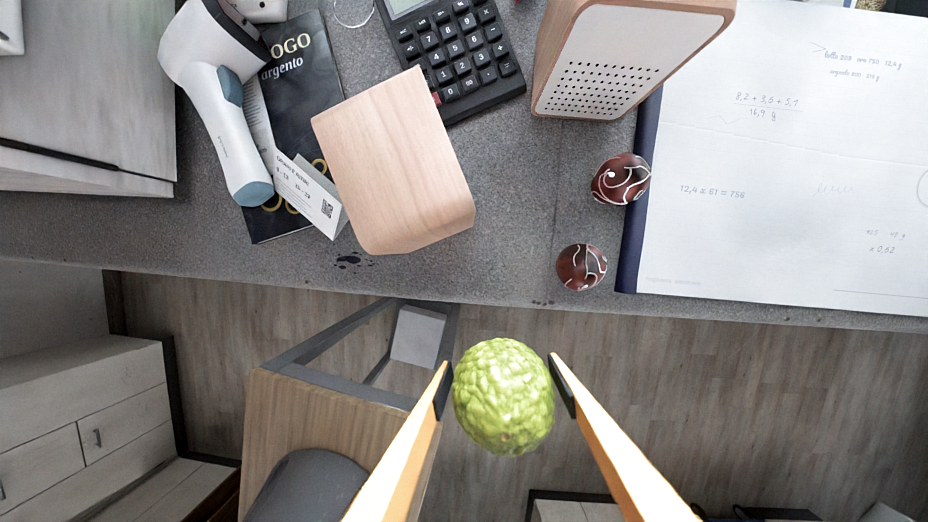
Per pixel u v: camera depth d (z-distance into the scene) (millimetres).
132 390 1139
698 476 1296
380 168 111
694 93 185
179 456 1401
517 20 191
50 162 133
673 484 1309
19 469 806
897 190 184
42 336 1059
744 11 175
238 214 222
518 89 189
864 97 177
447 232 167
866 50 173
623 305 214
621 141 198
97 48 146
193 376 1384
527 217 210
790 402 1219
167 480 1209
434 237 165
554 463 1327
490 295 219
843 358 1176
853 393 1195
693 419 1257
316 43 193
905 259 190
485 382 86
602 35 117
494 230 213
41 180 149
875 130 180
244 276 229
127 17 158
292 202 207
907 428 1203
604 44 122
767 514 1260
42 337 1059
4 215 237
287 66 197
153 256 232
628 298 213
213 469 1307
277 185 203
